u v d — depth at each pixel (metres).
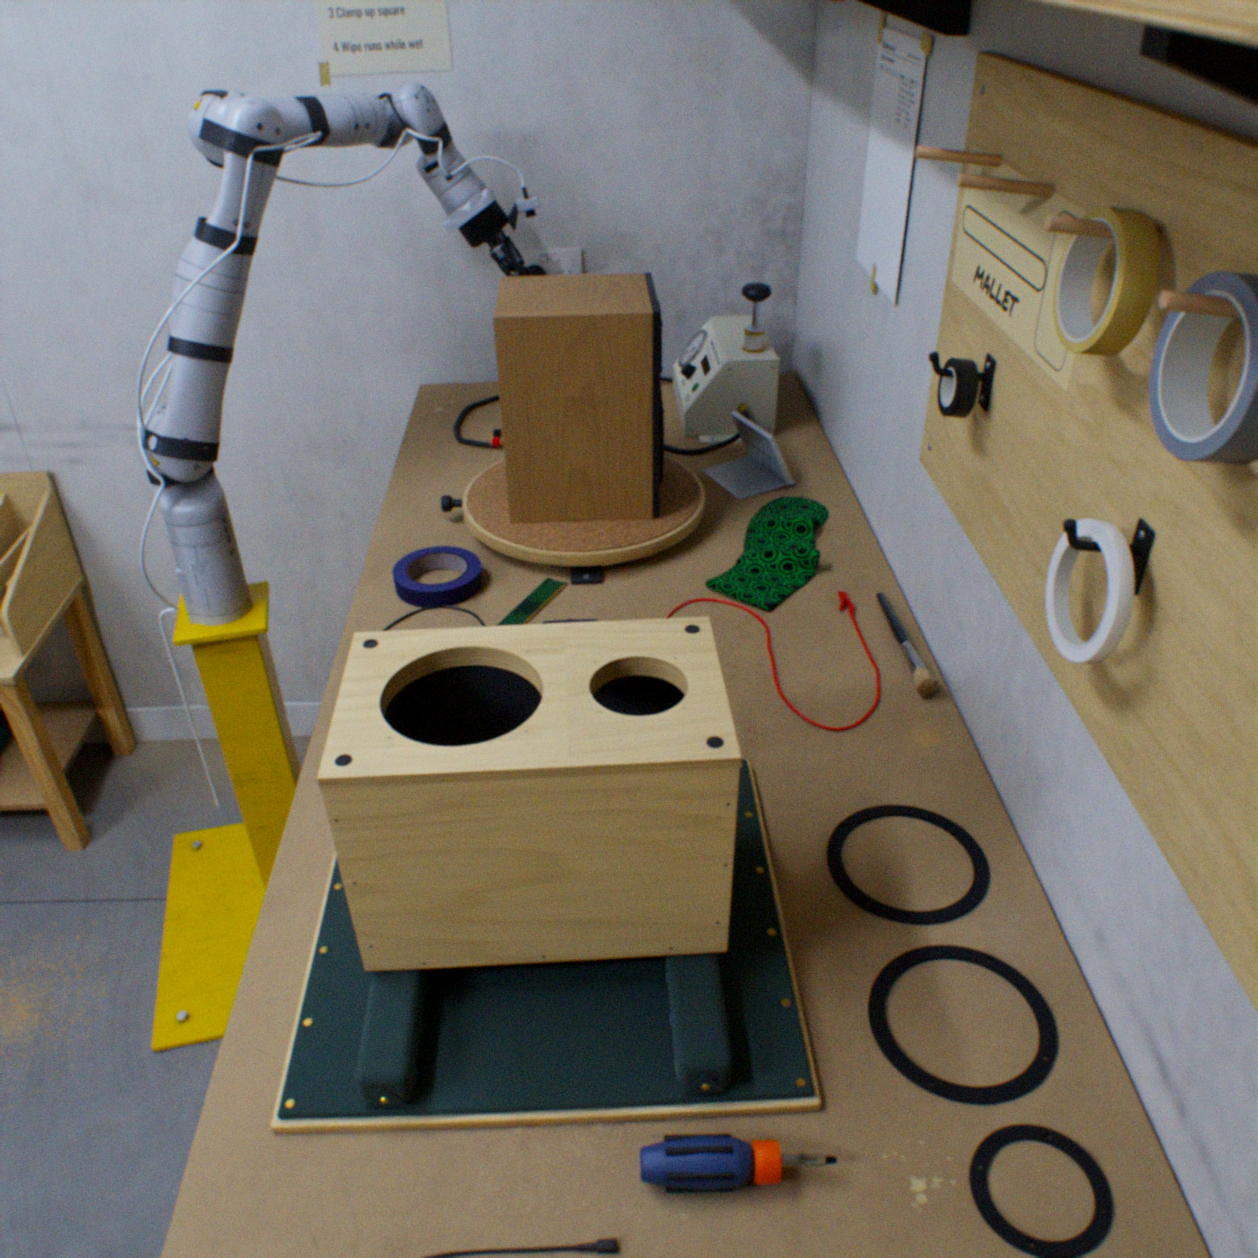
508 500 1.400
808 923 0.909
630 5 1.655
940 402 0.997
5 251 1.821
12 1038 1.790
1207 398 0.594
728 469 1.629
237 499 2.121
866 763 1.077
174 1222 0.699
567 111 1.742
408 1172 0.730
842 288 1.596
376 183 1.793
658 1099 0.758
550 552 1.359
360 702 0.761
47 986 1.881
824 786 1.050
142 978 1.898
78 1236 1.510
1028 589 0.907
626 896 0.777
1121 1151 0.731
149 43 1.649
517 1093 0.763
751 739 1.110
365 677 0.785
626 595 1.343
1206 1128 0.680
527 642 0.820
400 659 0.803
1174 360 0.590
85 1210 1.543
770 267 1.905
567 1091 0.764
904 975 0.862
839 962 0.874
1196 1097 0.692
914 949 0.880
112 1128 1.654
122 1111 1.679
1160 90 0.690
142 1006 1.848
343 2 1.632
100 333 1.915
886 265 1.338
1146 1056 0.760
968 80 1.038
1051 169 0.821
